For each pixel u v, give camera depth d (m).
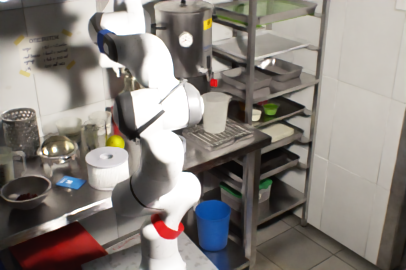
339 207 2.735
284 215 3.040
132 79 1.730
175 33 2.043
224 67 2.669
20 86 2.038
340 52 2.449
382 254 2.582
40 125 2.150
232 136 2.115
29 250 2.039
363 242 2.665
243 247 2.647
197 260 1.715
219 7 2.340
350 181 2.622
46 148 1.930
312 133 2.673
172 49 2.077
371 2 2.238
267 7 2.401
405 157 2.315
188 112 1.213
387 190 2.448
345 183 2.654
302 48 2.637
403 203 2.414
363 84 2.391
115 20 1.465
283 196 2.862
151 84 1.216
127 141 2.117
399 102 2.262
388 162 2.398
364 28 2.303
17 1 1.915
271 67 2.690
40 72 2.068
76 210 1.676
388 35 2.215
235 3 2.462
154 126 1.202
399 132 2.305
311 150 2.713
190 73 2.116
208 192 2.904
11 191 1.716
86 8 2.091
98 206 1.722
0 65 1.960
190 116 1.216
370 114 2.406
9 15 1.915
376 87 2.338
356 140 2.516
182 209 1.456
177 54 2.080
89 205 1.701
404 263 2.653
